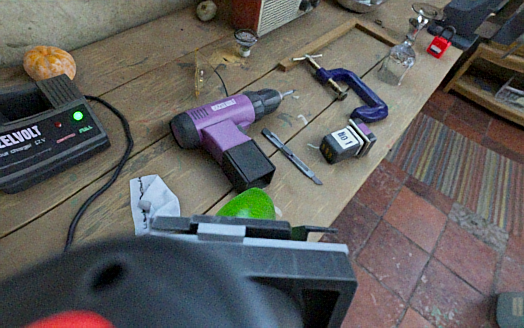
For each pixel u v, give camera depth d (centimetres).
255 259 13.2
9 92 38.9
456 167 178.0
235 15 65.3
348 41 73.8
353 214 147.0
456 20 82.2
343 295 13.3
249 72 60.2
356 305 121.4
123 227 37.6
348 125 50.2
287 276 12.6
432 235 147.2
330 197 45.4
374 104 58.5
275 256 13.5
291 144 50.5
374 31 76.4
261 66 62.0
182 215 39.8
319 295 15.3
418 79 68.9
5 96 38.7
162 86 53.8
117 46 58.6
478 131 203.7
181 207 40.5
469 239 149.2
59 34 53.6
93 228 36.9
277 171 46.7
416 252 140.1
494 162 186.4
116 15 59.5
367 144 47.5
